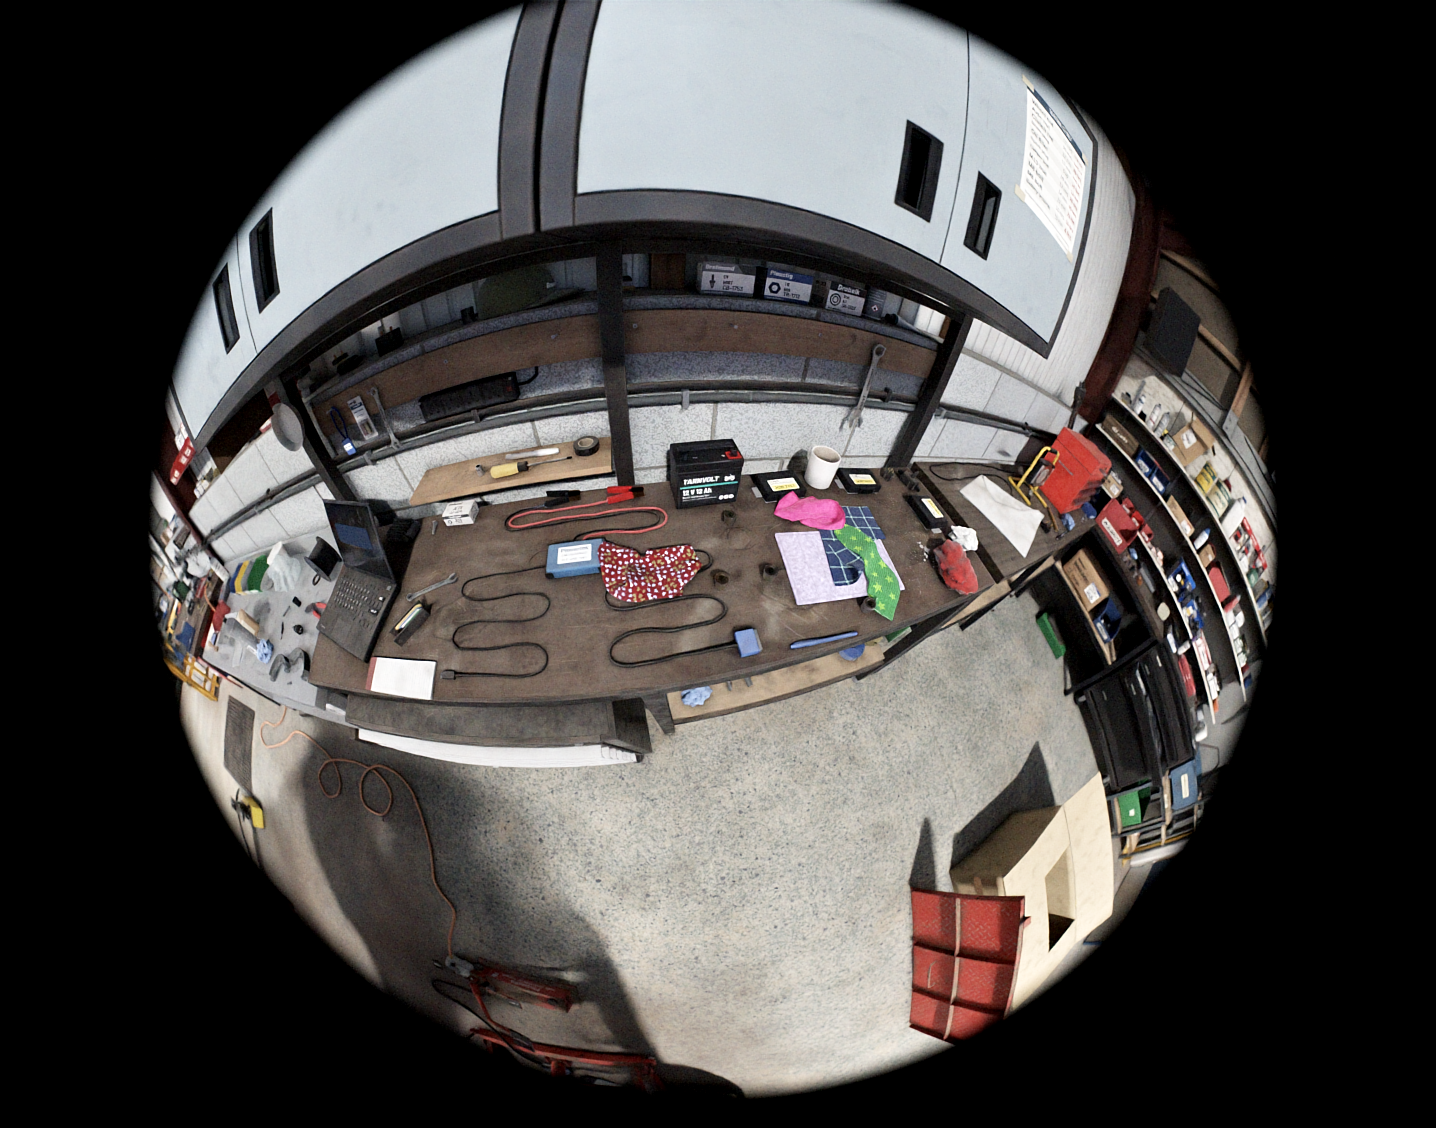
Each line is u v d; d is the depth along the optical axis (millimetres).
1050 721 1063
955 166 115
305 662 319
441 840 598
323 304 88
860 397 766
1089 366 970
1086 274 459
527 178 116
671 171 146
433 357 428
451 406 520
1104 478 981
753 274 529
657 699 571
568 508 708
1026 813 650
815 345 645
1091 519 1022
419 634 453
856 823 901
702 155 137
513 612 526
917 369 731
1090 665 1228
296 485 412
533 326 473
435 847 559
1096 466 718
